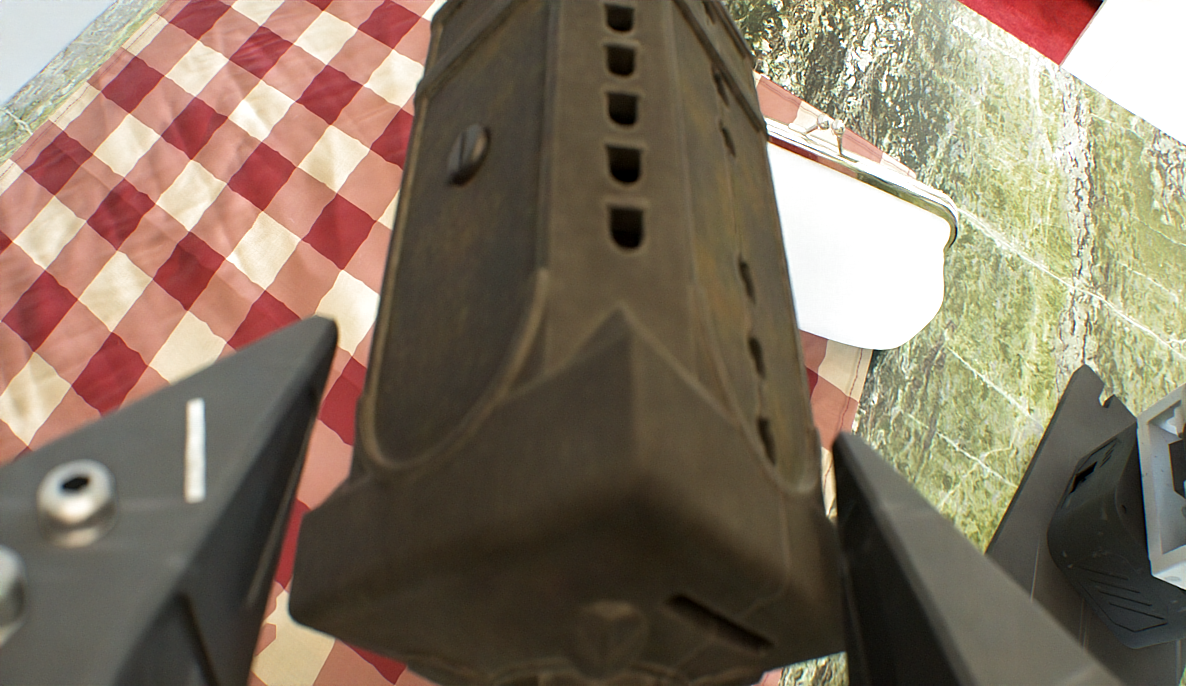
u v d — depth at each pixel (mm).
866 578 85
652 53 101
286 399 76
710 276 91
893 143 499
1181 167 533
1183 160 537
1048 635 68
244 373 77
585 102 94
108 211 413
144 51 471
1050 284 462
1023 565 365
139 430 64
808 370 412
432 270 103
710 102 115
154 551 53
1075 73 1730
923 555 77
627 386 64
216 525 59
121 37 476
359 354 390
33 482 55
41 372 365
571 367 70
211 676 62
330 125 455
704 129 108
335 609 88
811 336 422
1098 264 475
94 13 479
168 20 485
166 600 51
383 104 466
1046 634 69
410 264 109
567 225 84
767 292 110
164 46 474
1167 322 460
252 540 71
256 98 459
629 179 176
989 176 498
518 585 74
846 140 493
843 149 335
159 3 493
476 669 89
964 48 558
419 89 132
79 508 50
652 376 66
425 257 106
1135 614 335
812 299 385
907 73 534
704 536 68
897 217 338
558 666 82
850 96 514
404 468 84
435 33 141
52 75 456
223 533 61
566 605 75
